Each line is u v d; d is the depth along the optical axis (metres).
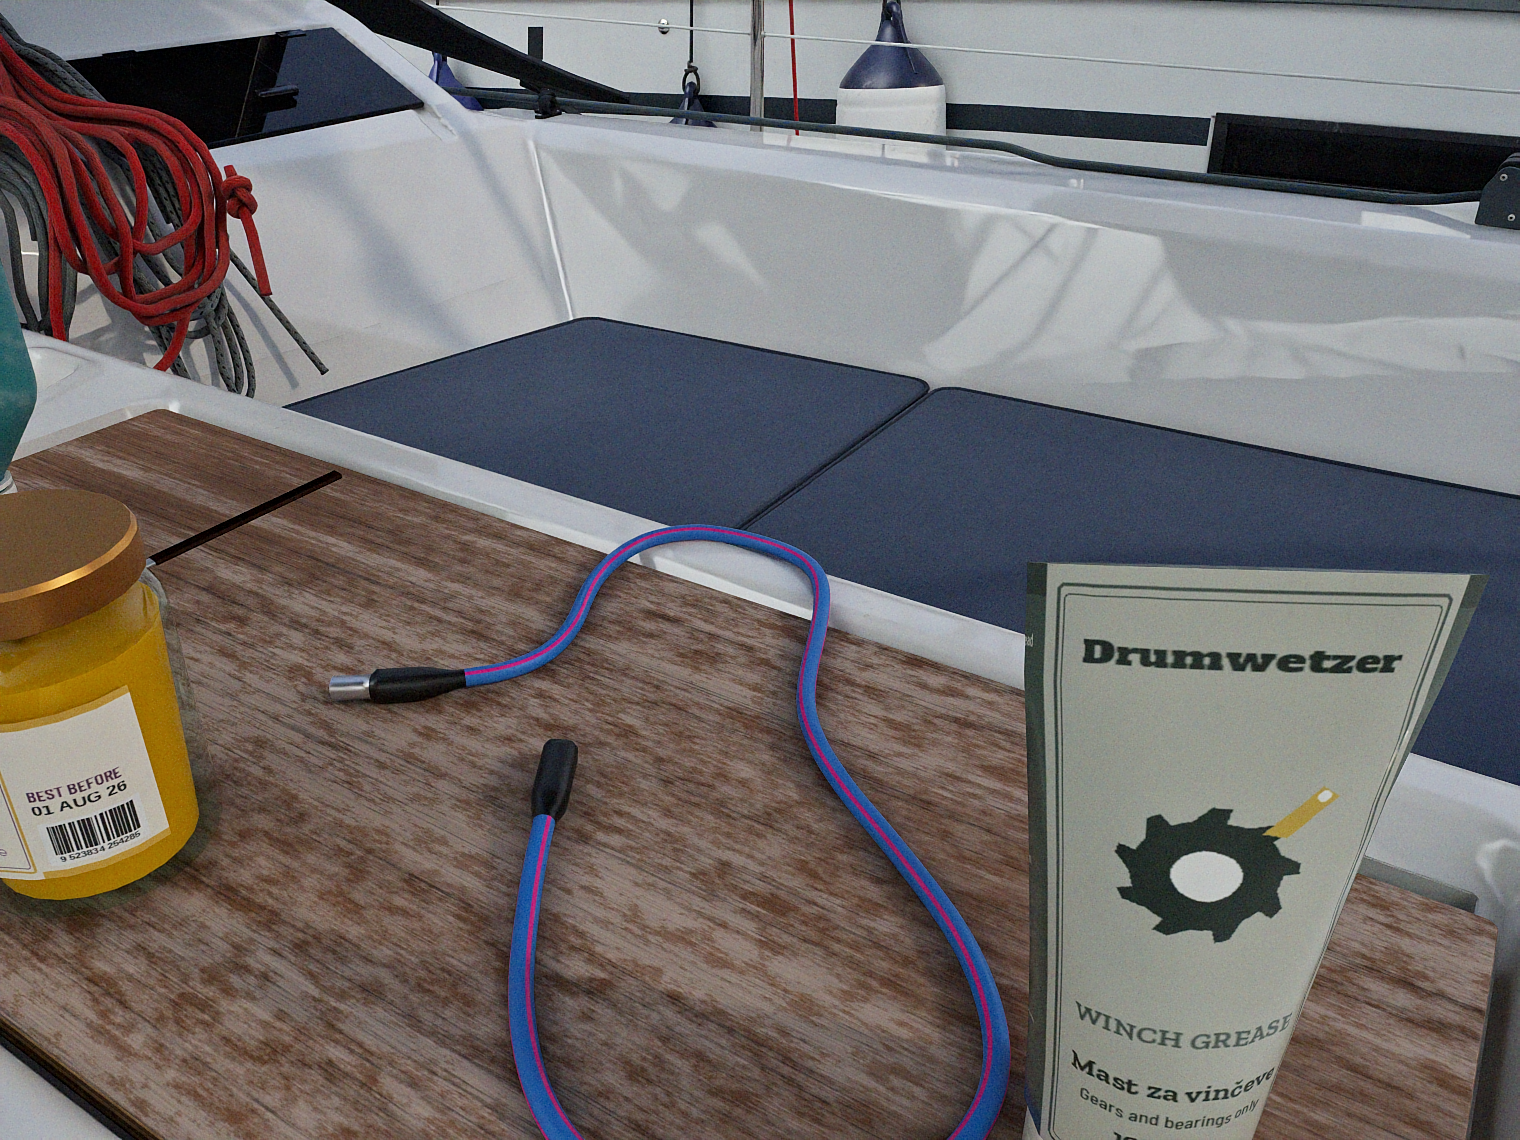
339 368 1.599
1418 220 1.385
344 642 0.500
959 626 0.506
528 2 2.845
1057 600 0.221
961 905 0.375
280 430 0.677
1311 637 0.220
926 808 0.413
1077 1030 0.254
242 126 1.579
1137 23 2.266
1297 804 0.230
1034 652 0.227
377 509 0.601
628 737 0.446
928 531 1.220
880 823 0.396
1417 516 1.250
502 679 0.470
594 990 0.346
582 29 2.804
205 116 1.562
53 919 0.369
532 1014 0.332
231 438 0.674
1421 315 1.324
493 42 1.978
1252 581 0.217
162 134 1.346
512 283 1.810
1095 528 1.222
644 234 1.791
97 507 0.363
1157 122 2.333
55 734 0.338
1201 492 1.293
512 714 0.458
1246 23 2.187
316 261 1.585
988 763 0.433
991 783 0.424
